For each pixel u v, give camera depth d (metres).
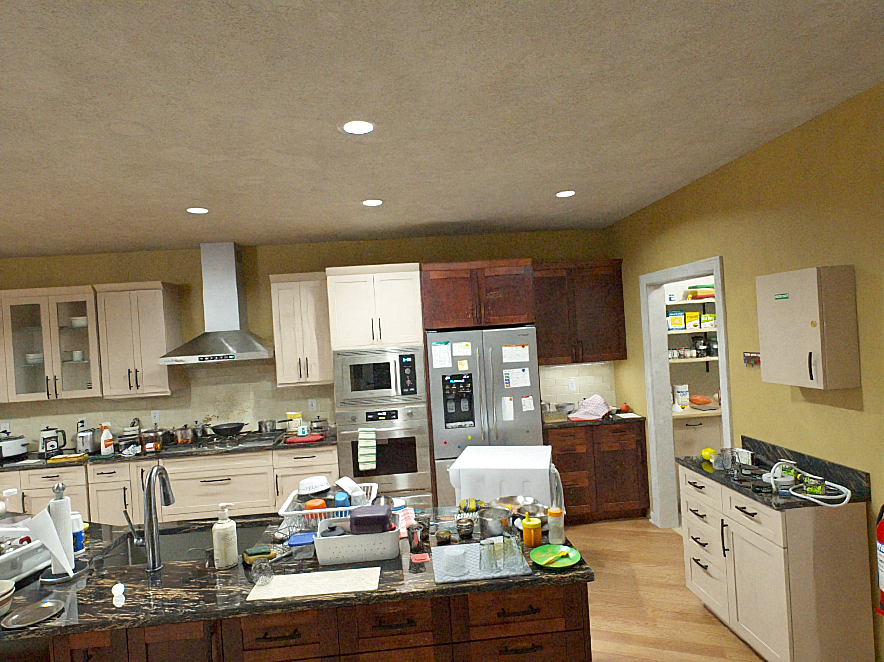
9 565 1.930
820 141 2.432
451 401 4.248
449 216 4.088
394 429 4.170
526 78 1.889
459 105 2.080
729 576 2.658
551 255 4.997
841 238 2.351
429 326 4.187
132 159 2.441
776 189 2.733
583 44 1.682
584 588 1.756
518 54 1.719
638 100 2.141
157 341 4.425
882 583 2.069
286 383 4.514
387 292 4.287
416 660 1.714
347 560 1.927
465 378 4.158
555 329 4.671
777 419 2.835
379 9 1.435
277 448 4.190
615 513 4.514
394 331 4.291
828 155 2.393
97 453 4.340
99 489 4.115
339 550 1.920
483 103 2.076
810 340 2.343
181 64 1.649
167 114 1.995
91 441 4.339
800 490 2.393
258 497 4.213
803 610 2.260
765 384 2.913
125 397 4.417
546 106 2.142
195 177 2.758
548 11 1.493
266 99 1.924
